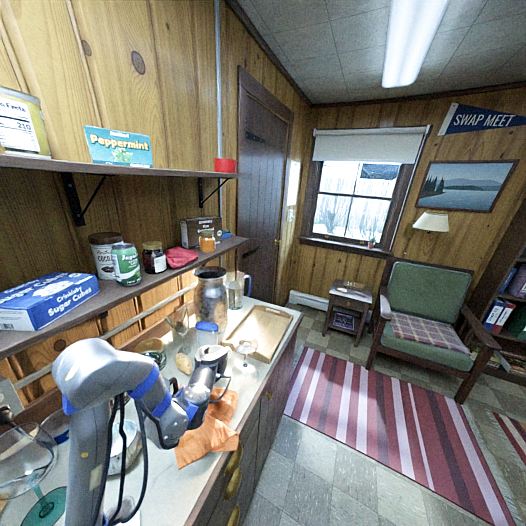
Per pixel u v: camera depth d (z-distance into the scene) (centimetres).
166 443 43.1
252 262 186.0
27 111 45.8
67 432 64.6
